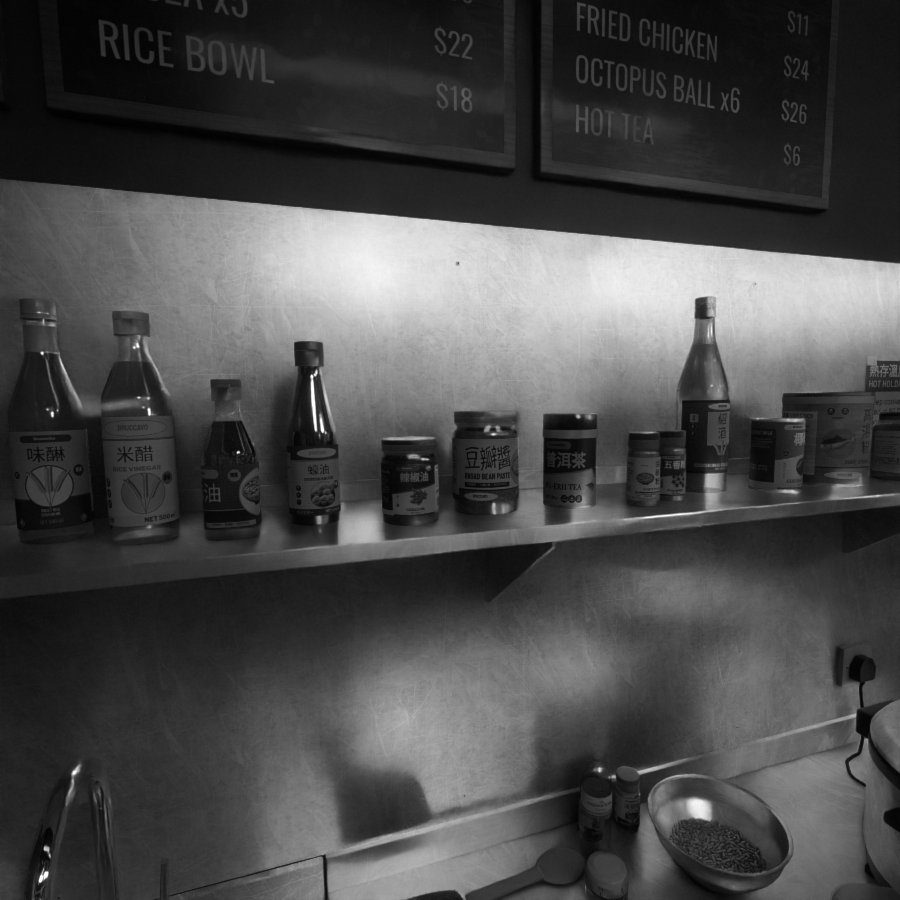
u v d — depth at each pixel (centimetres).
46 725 69.7
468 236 81.1
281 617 77.7
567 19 81.3
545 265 85.4
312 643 79.5
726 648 104.6
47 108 64.5
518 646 90.3
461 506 68.9
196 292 70.5
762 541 104.9
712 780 94.8
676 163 89.5
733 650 105.2
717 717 105.5
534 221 85.0
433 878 85.4
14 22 62.8
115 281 67.6
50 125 64.7
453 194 80.6
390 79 74.2
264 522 65.3
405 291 78.9
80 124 65.6
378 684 83.2
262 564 52.2
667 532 97.7
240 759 77.8
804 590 109.7
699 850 86.7
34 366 55.7
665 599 98.9
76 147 65.7
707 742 105.3
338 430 77.8
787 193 97.3
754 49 92.2
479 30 77.3
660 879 84.7
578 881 84.5
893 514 102.2
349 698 82.0
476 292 82.3
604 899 77.8
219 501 56.0
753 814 90.1
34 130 64.3
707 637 102.9
